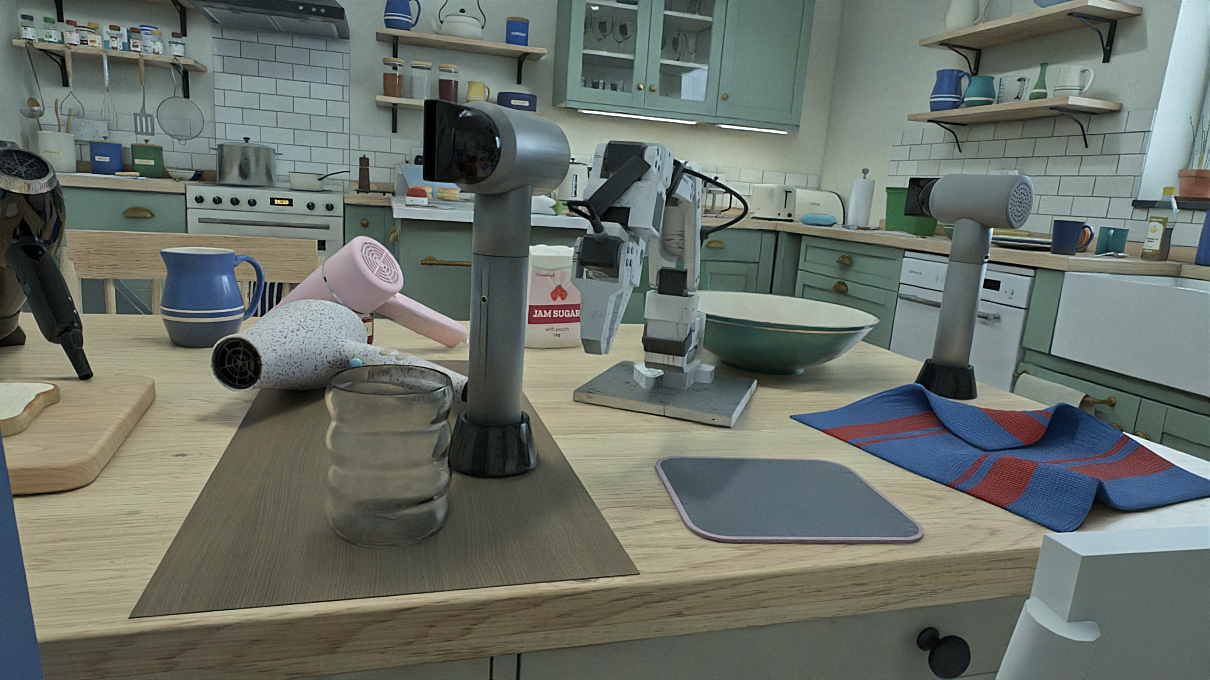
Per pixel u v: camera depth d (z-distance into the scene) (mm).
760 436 734
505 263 560
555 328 1056
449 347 1023
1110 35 2643
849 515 552
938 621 570
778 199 3802
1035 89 2762
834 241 3252
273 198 3039
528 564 451
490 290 563
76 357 680
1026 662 285
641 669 501
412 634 405
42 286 695
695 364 874
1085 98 2552
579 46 3516
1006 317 2343
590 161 3978
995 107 2837
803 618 482
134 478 532
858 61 4065
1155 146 2522
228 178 3270
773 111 3871
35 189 707
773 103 3869
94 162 3187
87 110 3294
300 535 466
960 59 3345
